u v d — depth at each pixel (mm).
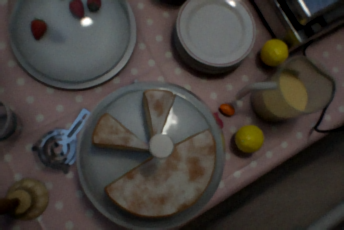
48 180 624
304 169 674
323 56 768
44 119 644
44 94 653
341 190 471
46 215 612
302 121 728
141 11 719
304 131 724
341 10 658
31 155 628
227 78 720
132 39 689
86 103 662
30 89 651
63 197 623
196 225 715
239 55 664
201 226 686
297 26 678
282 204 548
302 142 718
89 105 662
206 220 710
